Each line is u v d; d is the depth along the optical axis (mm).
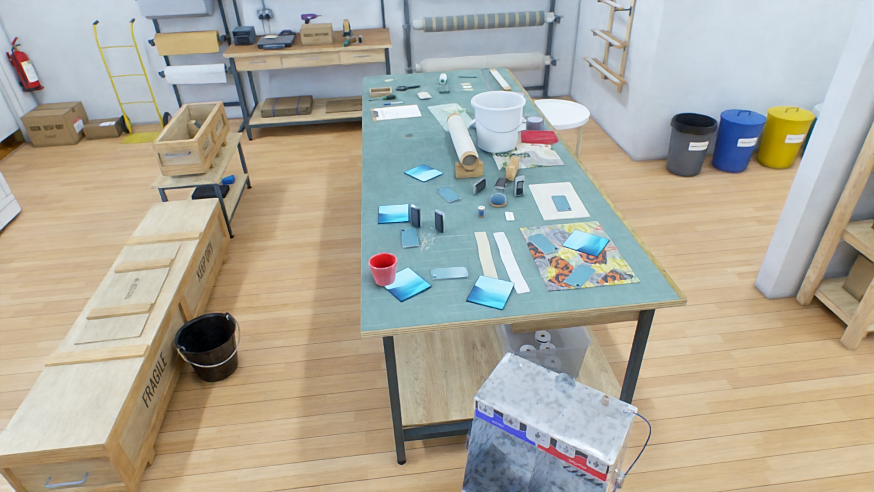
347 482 2381
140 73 5810
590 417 1636
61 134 5610
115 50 5657
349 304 3389
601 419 1629
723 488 2305
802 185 2955
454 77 4272
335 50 5195
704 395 2717
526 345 2713
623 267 2138
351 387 2830
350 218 4259
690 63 4494
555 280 2082
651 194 4431
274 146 5486
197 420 2684
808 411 2618
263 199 4562
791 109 4631
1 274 3772
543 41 6111
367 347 3070
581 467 1583
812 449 2446
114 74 5786
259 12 5572
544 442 1624
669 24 4295
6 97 5497
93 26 5285
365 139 3292
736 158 4613
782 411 2622
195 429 2639
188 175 3857
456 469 2417
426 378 2582
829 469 2363
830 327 3090
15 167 5253
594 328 3142
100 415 2232
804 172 2933
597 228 2380
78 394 2330
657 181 4615
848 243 3134
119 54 5683
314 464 2460
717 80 4606
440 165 2960
